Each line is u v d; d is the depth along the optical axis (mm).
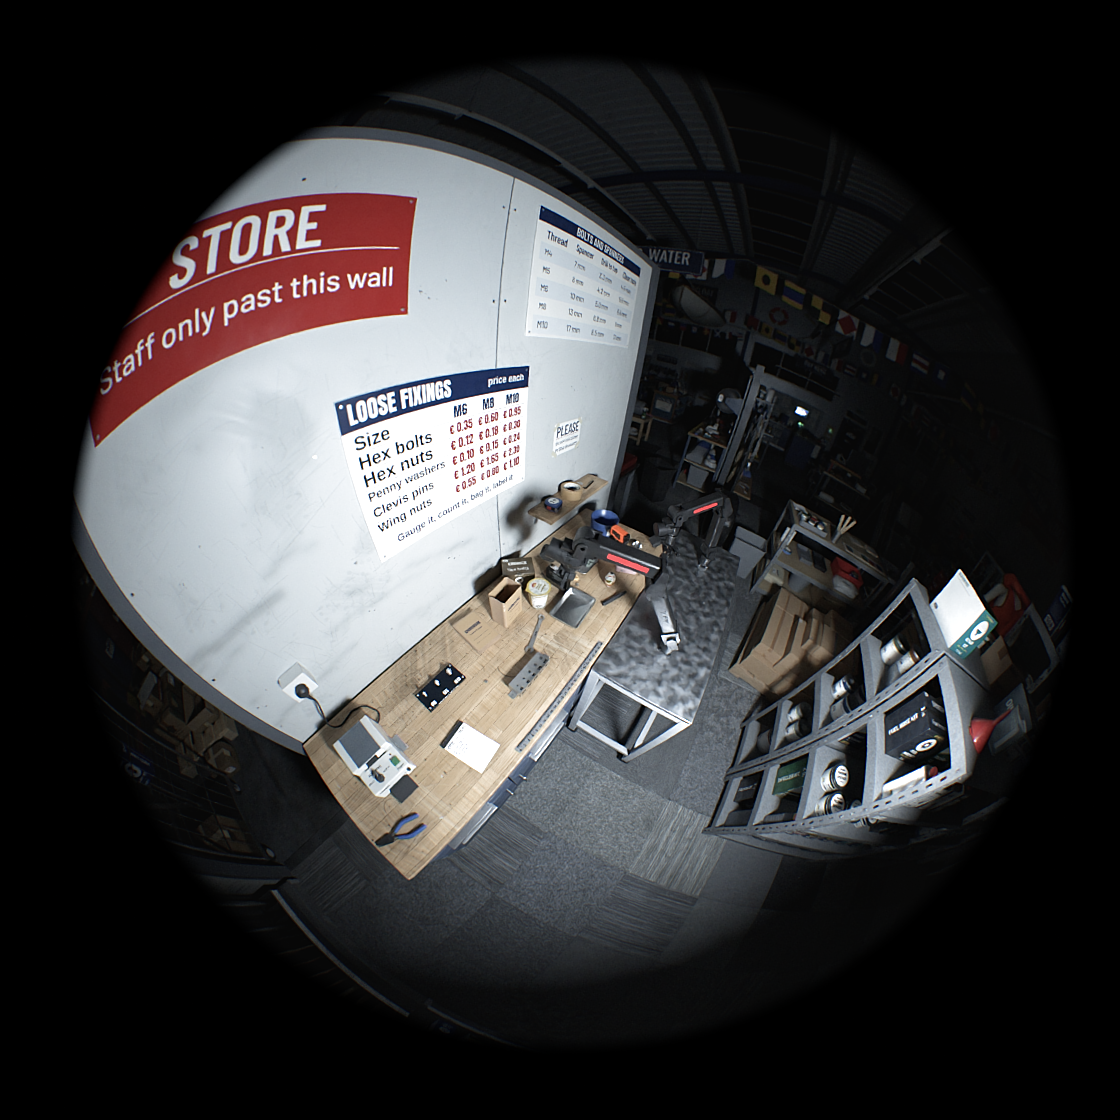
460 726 744
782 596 2079
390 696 770
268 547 389
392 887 620
